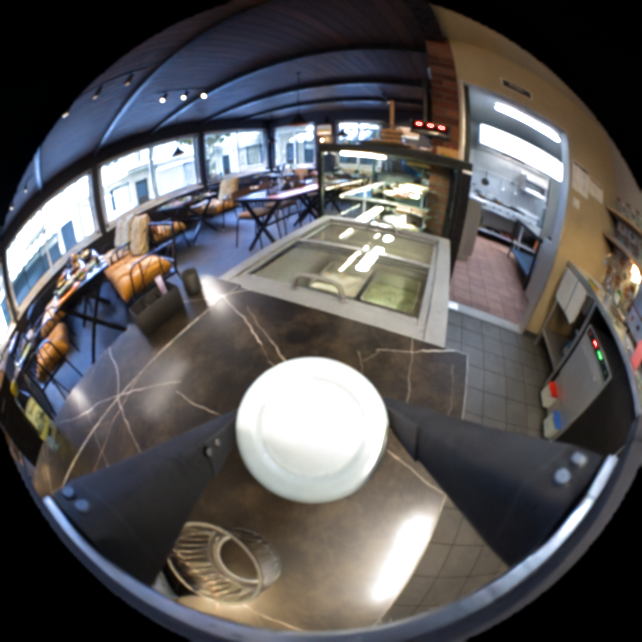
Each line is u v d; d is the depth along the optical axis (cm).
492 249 339.7
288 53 100.4
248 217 271.7
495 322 184.3
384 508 18.7
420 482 20.6
